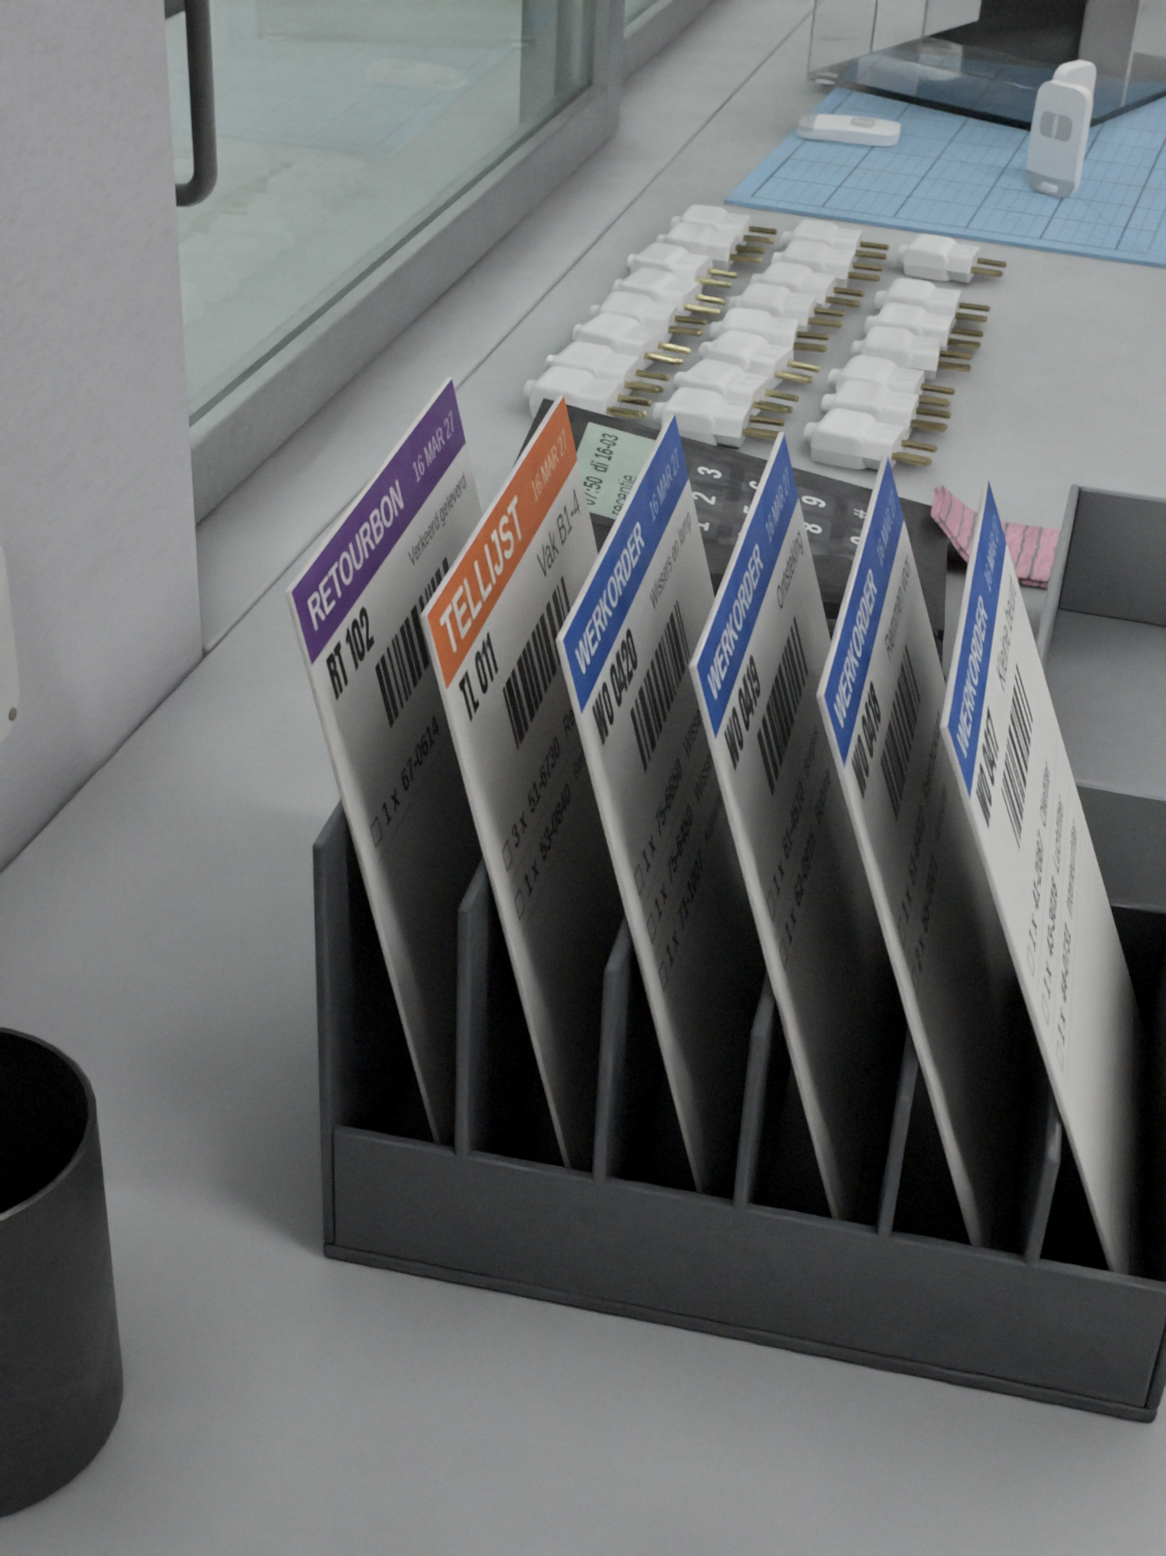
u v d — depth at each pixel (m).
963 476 1.129
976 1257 0.581
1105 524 0.971
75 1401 0.554
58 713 0.822
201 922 0.774
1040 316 1.336
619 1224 0.604
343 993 0.599
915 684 0.633
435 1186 0.612
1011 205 1.512
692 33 1.899
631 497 0.600
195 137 0.876
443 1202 0.615
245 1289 0.626
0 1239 0.509
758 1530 0.563
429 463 0.640
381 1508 0.564
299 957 0.759
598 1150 0.591
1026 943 0.561
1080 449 1.165
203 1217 0.650
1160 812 0.753
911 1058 0.572
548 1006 0.608
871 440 1.123
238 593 0.986
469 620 0.565
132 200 0.802
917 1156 0.677
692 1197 0.594
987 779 0.553
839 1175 0.613
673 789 0.617
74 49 0.741
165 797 0.842
